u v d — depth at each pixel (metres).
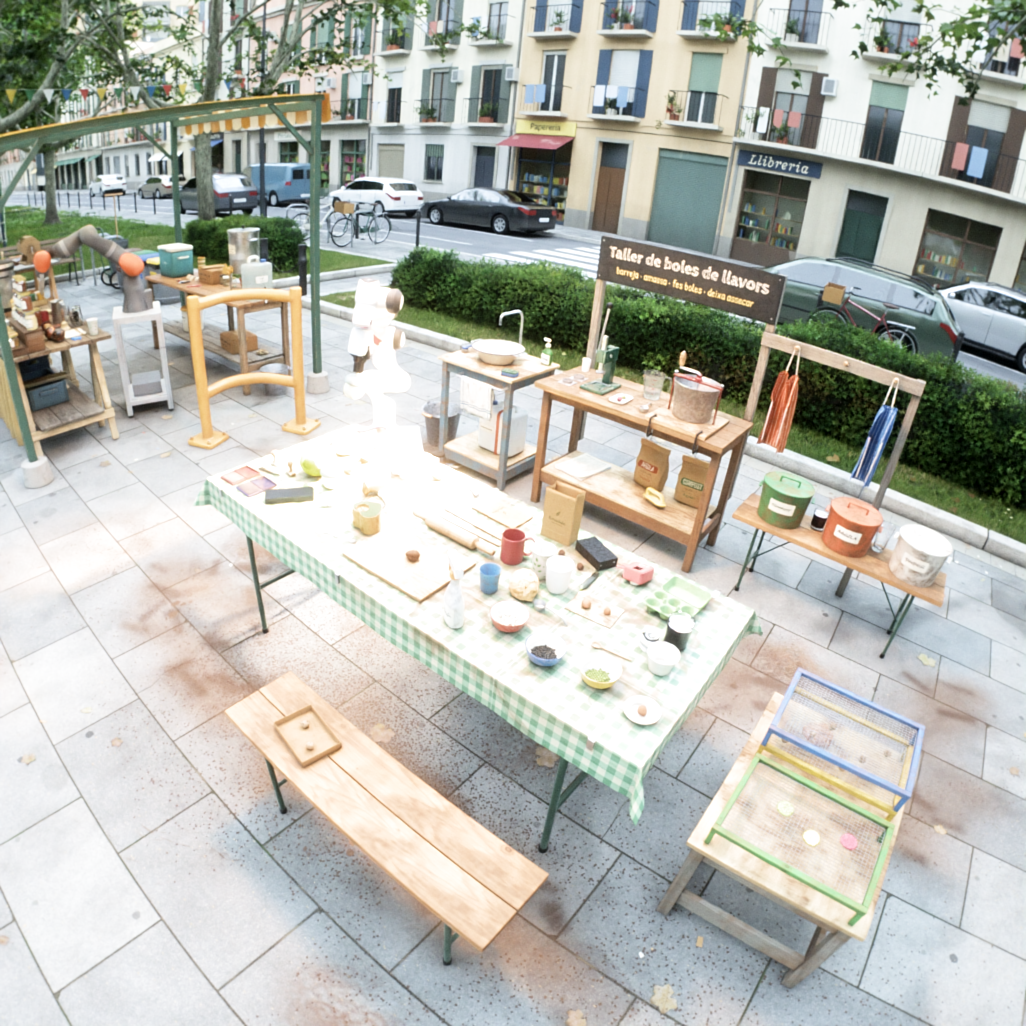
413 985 1.476
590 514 3.861
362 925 1.617
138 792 1.869
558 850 1.917
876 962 1.552
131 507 3.413
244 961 1.454
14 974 1.233
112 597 2.718
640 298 6.162
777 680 2.708
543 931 1.663
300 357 4.272
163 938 1.457
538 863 1.869
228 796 1.932
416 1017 1.396
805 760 1.757
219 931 1.517
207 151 11.829
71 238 3.716
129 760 1.974
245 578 2.984
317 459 2.409
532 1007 1.452
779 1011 1.439
